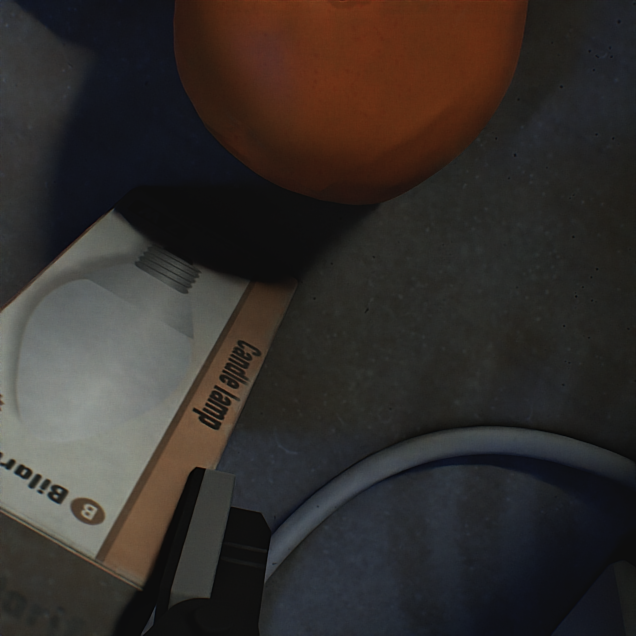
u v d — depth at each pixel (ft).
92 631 0.463
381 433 0.845
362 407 0.839
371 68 0.584
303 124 0.598
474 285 0.789
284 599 0.917
